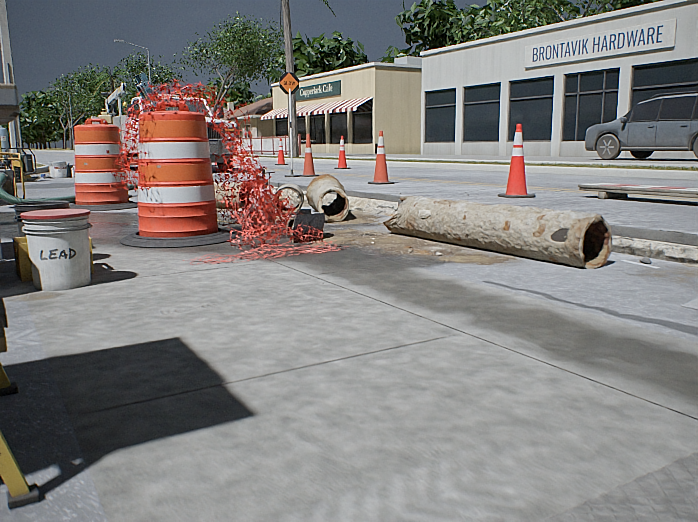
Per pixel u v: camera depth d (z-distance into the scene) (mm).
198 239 4408
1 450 1190
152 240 4361
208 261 3755
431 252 3989
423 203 4479
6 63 18280
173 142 4342
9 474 1204
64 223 3002
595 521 1125
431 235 4417
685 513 1118
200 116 4472
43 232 2980
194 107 18060
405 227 4612
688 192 6638
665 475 1290
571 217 3465
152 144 4352
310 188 6359
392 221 4720
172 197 4380
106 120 7075
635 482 1272
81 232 3082
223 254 3931
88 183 6898
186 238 4385
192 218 4448
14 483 1211
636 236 5046
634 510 1151
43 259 3010
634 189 7171
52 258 3011
